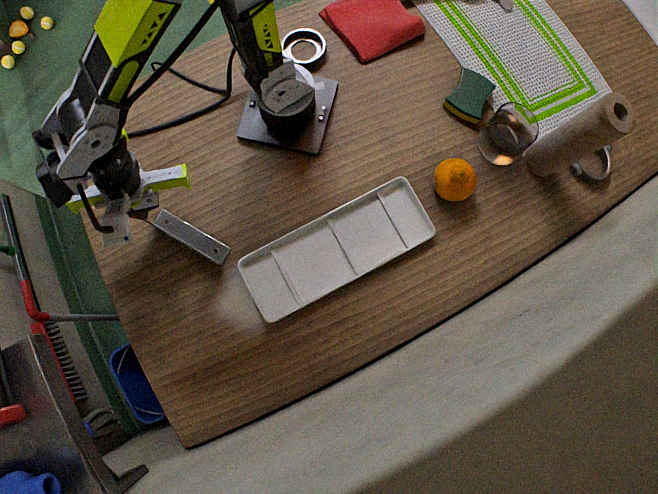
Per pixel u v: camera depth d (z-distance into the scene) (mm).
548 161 627
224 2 325
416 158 698
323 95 700
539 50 733
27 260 1276
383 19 717
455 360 411
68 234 1579
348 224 678
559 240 675
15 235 1166
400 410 349
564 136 558
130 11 303
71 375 1229
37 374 410
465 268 668
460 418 260
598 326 257
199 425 631
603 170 687
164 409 635
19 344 416
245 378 643
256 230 680
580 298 346
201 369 646
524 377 262
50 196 429
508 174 693
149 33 320
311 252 671
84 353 1388
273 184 692
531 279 580
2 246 1062
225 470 414
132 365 1371
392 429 311
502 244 674
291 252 671
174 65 731
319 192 689
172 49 1709
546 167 646
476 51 730
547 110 711
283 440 442
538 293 472
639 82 730
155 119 713
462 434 234
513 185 690
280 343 652
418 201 666
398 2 734
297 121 659
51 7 1783
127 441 1306
